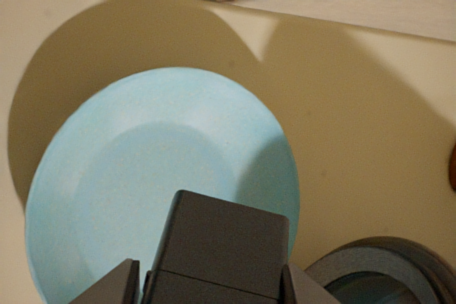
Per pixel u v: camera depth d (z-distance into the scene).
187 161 0.262
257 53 0.277
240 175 0.274
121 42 0.244
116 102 0.232
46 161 0.215
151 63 0.252
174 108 0.252
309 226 0.305
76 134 0.226
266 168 0.272
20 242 0.234
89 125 0.229
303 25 0.288
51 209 0.227
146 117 0.248
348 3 0.780
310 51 0.292
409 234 0.343
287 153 0.267
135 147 0.249
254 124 0.263
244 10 0.272
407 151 0.334
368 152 0.319
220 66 0.268
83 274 0.242
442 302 0.229
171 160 0.258
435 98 0.340
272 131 0.264
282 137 0.265
